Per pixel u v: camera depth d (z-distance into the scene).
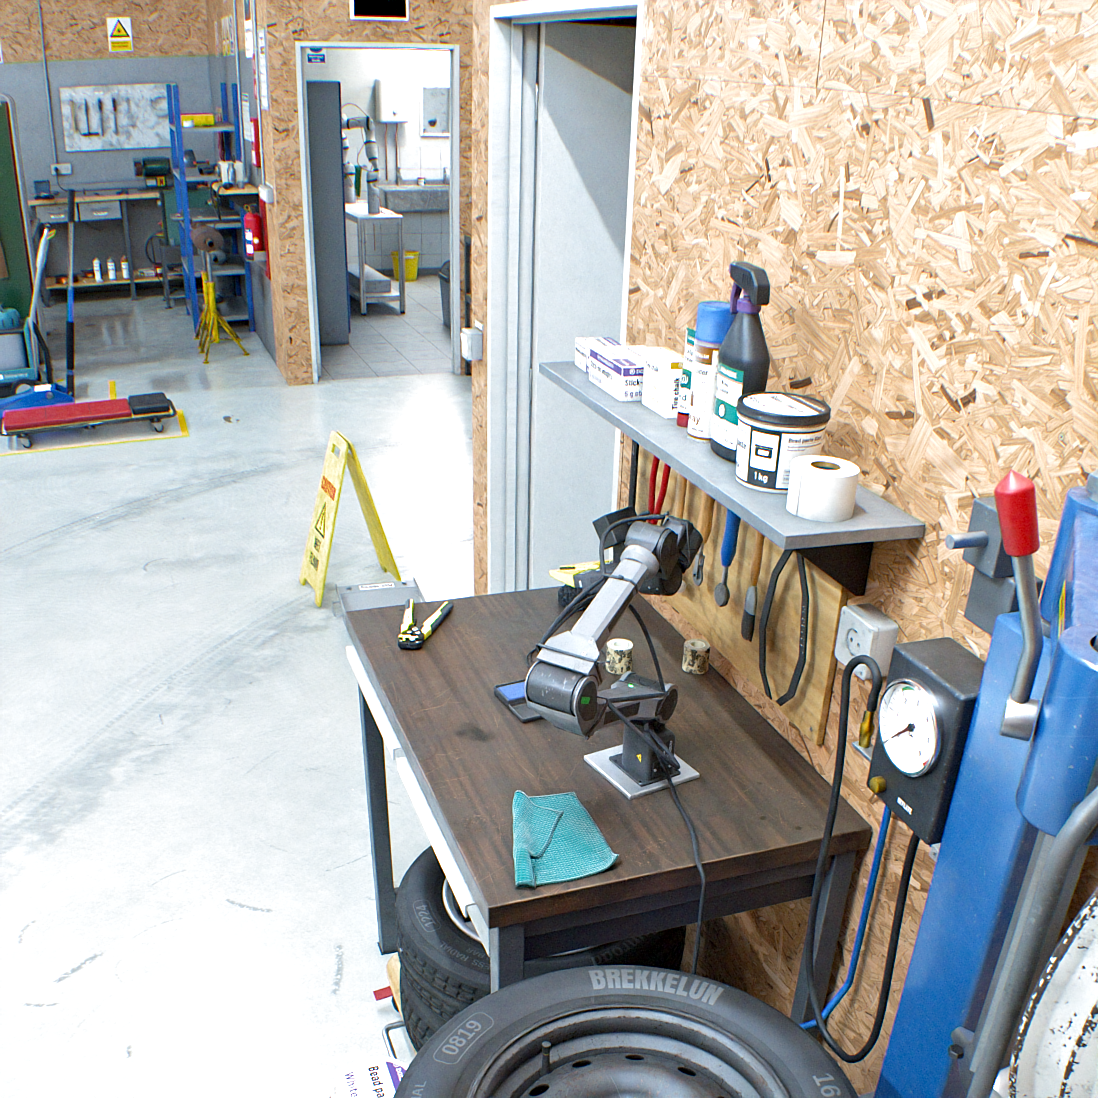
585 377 2.080
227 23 7.679
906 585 1.584
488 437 3.306
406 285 10.452
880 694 1.692
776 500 1.553
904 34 1.344
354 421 6.539
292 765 3.453
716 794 1.819
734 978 2.357
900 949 1.759
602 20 2.829
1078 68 1.107
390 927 2.741
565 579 1.788
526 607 2.368
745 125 1.731
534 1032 1.425
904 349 1.486
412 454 6.051
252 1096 2.380
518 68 2.756
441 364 7.804
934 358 1.433
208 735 3.572
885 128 1.422
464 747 1.897
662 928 1.774
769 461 1.551
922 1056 1.450
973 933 1.309
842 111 1.497
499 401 3.243
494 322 3.113
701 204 1.911
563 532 3.494
